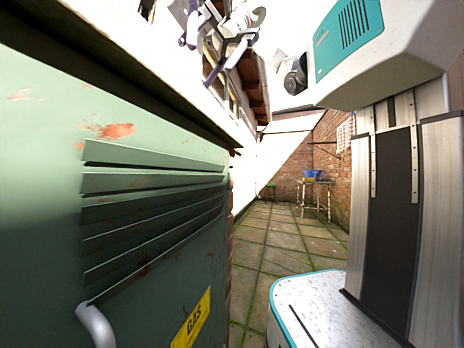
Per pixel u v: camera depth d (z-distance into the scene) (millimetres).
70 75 76
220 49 309
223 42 294
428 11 170
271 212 2438
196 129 218
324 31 344
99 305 90
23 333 58
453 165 225
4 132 54
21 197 60
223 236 340
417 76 241
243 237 1428
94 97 90
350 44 275
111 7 76
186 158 182
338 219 1750
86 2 64
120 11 82
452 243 221
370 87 301
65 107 76
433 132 253
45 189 69
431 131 256
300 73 477
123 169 114
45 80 66
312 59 414
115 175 100
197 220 215
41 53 63
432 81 251
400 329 280
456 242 217
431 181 257
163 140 155
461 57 245
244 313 604
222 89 2253
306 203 3232
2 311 53
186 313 197
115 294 101
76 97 81
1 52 51
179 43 227
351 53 276
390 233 330
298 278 529
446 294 223
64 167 77
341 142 1162
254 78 1960
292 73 515
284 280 521
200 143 230
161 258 145
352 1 258
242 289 750
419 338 249
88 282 84
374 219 373
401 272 296
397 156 323
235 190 1863
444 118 234
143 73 111
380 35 221
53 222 72
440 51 200
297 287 483
